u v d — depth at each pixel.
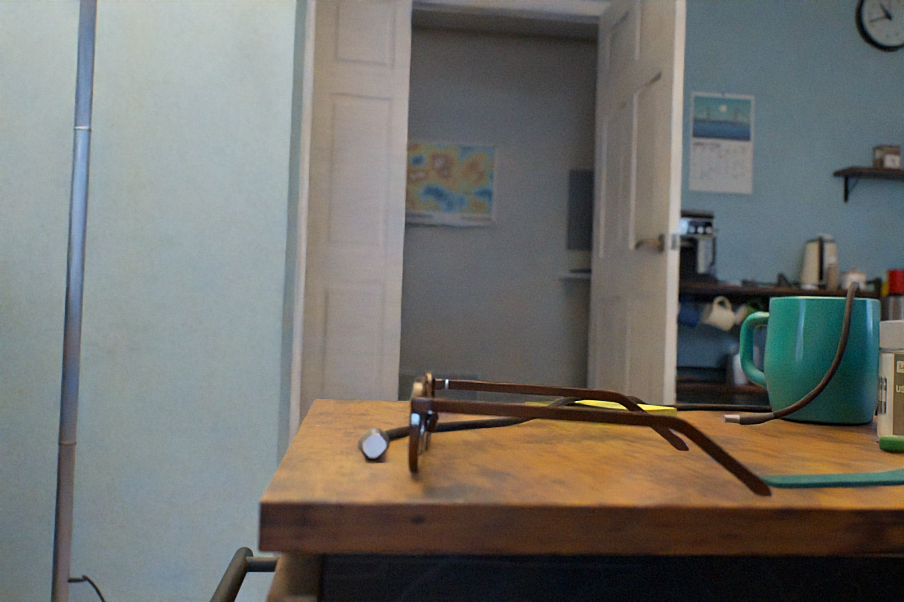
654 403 2.856
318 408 0.609
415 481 0.329
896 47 3.847
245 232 1.467
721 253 3.768
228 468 1.454
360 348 3.211
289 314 1.625
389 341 3.234
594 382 3.570
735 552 0.303
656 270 2.886
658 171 2.936
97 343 1.433
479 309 5.049
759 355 3.778
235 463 1.455
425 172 5.006
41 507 1.417
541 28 5.006
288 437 1.726
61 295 1.428
